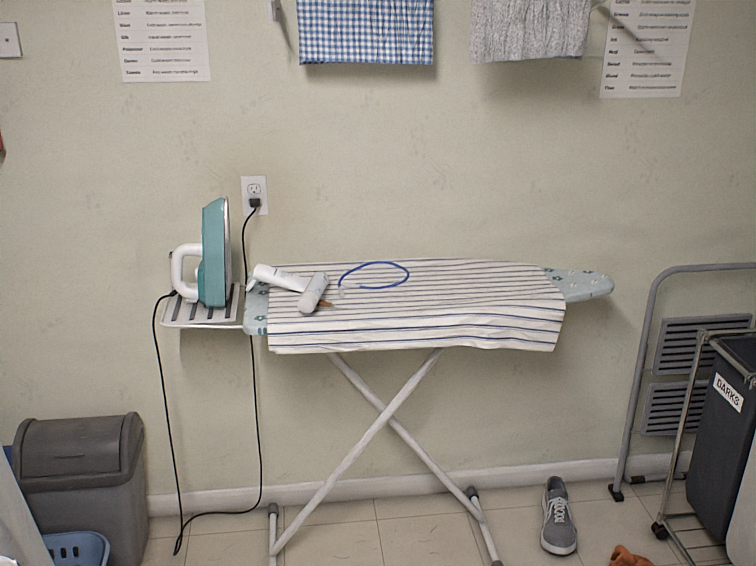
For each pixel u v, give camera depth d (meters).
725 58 1.976
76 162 1.869
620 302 2.266
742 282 2.294
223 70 1.821
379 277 1.951
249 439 2.303
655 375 2.405
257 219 1.998
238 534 2.297
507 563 2.195
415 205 2.041
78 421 2.031
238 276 2.062
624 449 2.379
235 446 2.307
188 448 2.287
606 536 2.298
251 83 1.843
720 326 2.205
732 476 1.925
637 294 2.261
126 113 1.834
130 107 1.829
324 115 1.901
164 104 1.837
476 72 1.905
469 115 1.952
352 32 1.709
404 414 2.339
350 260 2.086
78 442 1.975
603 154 2.049
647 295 2.268
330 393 2.269
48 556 0.554
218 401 2.228
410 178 2.005
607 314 2.278
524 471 2.492
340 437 2.345
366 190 2.003
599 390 2.401
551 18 1.585
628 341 2.333
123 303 2.051
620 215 2.137
